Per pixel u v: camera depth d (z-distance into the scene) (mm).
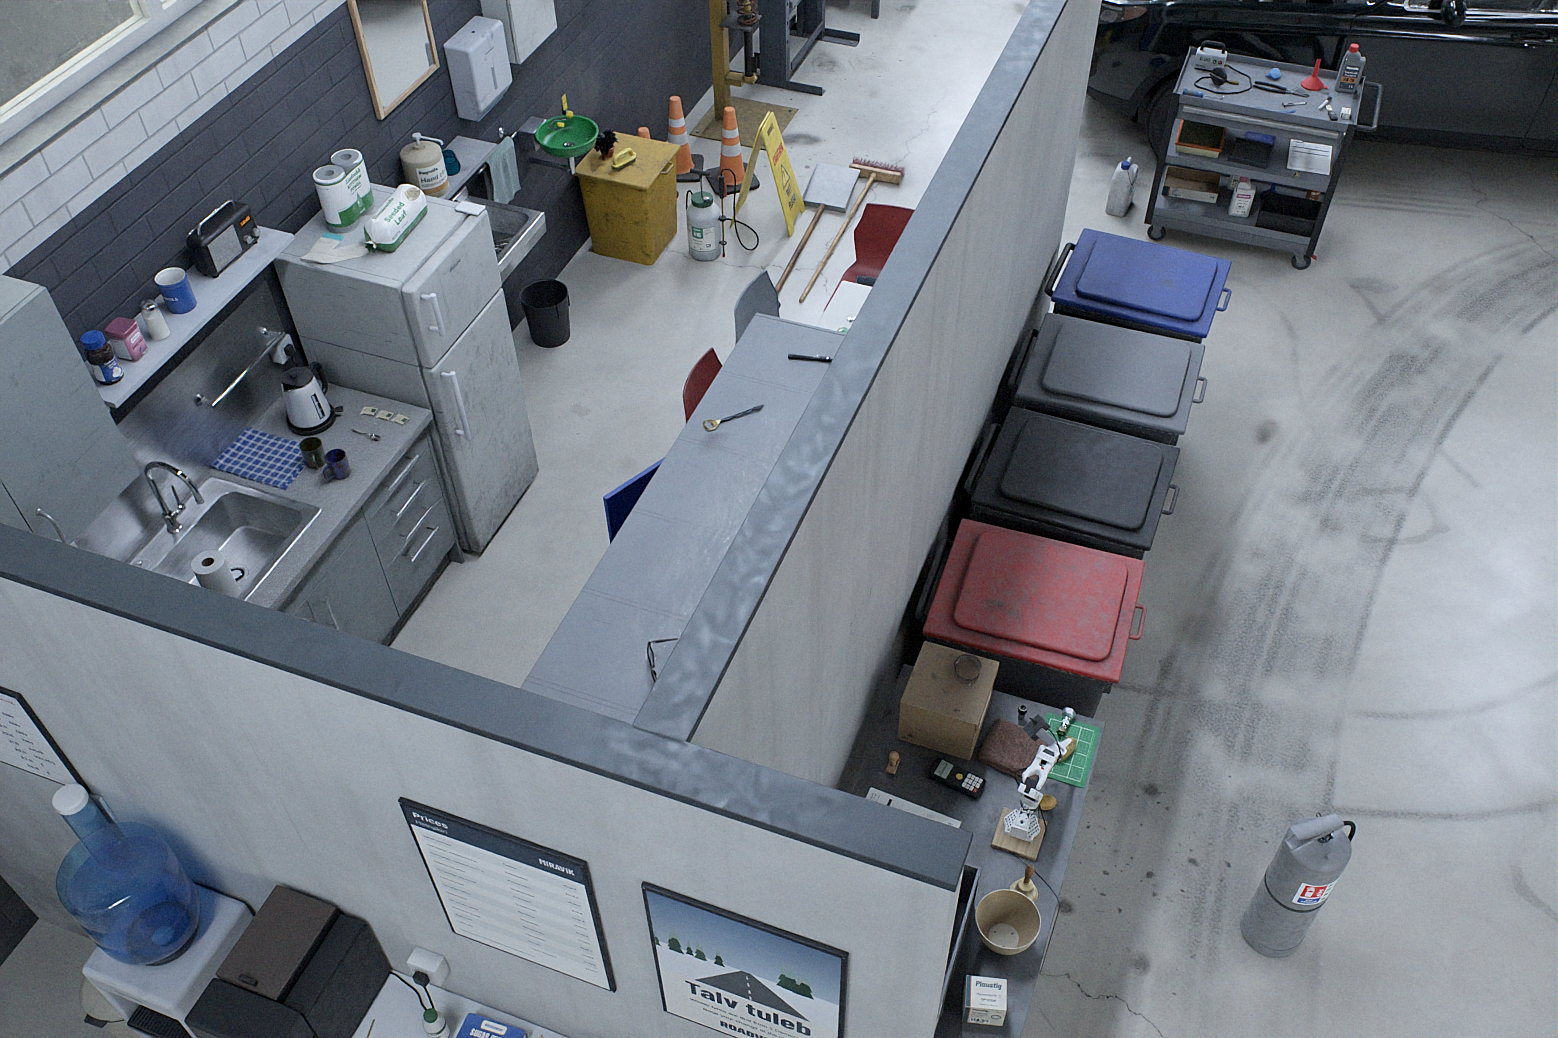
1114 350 5438
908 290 3441
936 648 4336
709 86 8607
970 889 3894
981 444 5427
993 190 4146
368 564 5202
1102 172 7950
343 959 3481
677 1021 3277
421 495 5443
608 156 7119
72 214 4147
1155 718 5364
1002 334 5167
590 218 7260
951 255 3780
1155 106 7637
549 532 6052
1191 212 7329
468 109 5938
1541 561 5905
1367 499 6161
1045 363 5425
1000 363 5330
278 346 5153
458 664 5562
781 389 3980
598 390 6689
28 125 4016
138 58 4279
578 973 3249
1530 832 5015
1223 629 5663
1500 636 5630
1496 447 6383
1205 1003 4586
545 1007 3549
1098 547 4881
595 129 6524
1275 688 5459
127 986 3624
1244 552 5950
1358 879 4891
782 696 3223
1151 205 7291
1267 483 6233
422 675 2637
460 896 3169
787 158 7464
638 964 3109
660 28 7710
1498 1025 4530
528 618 5722
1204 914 4803
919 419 3977
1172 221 7317
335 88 5162
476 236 5190
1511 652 5574
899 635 4703
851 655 3936
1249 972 4658
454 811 2873
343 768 2922
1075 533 4854
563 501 6181
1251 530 6037
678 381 6730
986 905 3881
